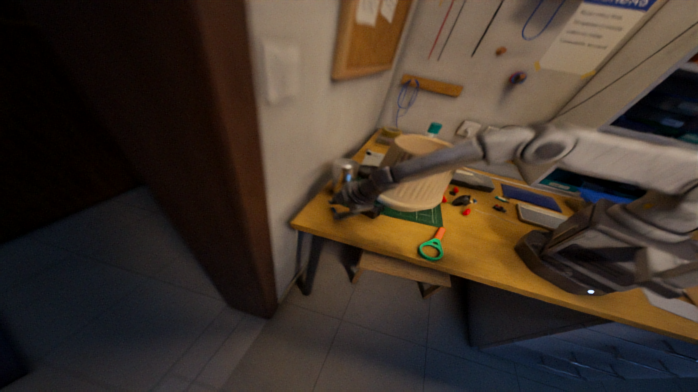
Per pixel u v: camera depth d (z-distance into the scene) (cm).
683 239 43.1
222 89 24.2
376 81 87.6
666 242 43.9
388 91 120.4
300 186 62.1
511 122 116.3
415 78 111.6
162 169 35.6
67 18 21.3
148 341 86.7
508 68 100.8
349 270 128.9
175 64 22.0
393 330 106.0
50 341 81.7
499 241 66.4
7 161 96.8
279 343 93.7
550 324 74.2
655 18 78.3
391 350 98.9
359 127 96.2
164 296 100.6
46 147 105.5
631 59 80.0
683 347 59.0
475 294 120.9
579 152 34.1
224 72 23.5
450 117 122.0
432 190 61.0
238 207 38.6
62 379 74.6
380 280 127.1
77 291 96.2
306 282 97.9
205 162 31.7
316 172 69.6
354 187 48.5
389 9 59.5
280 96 34.0
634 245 43.1
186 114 26.2
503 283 53.7
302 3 30.7
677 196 38.9
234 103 26.6
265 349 91.1
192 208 42.5
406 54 106.6
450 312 118.6
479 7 89.4
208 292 105.4
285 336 96.2
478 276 54.2
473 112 117.4
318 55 40.4
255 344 91.9
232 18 21.7
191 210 43.2
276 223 58.0
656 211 43.0
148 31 20.3
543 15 86.6
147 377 78.5
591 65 93.3
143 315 93.3
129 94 26.2
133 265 109.5
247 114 29.4
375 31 57.6
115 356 81.5
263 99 32.1
